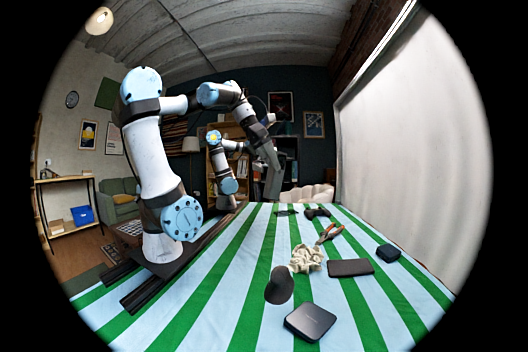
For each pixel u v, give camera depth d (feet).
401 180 1.109
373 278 0.691
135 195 6.781
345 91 2.287
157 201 0.613
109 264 1.992
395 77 0.912
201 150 8.994
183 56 5.865
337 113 3.001
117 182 5.214
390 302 0.370
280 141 8.154
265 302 0.690
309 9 2.993
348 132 2.618
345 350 0.184
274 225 2.088
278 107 8.108
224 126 8.465
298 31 4.712
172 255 0.907
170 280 0.750
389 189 1.328
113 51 2.684
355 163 2.410
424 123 0.662
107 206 3.411
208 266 1.058
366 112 1.807
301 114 7.970
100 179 4.397
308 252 1.282
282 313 0.583
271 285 0.796
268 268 1.088
